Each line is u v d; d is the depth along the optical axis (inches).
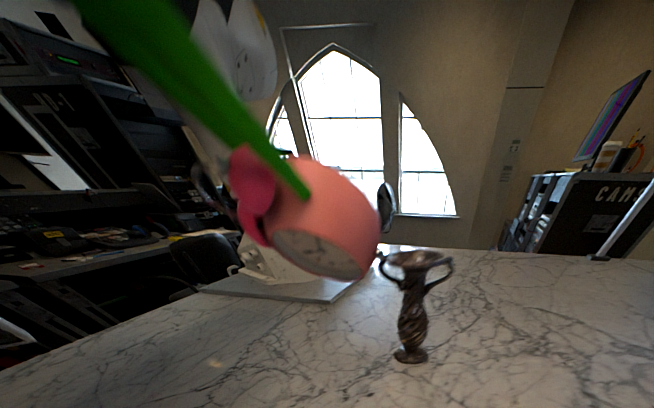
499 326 15.29
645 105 91.67
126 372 11.14
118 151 55.95
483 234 127.47
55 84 47.42
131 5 2.60
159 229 57.34
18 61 45.45
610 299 19.13
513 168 102.44
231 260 53.83
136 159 56.79
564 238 56.20
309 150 121.35
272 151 4.16
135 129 54.71
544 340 14.06
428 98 99.19
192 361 11.88
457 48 87.58
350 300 18.02
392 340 13.75
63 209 49.52
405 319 9.63
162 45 2.88
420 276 8.03
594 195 48.46
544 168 111.99
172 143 65.11
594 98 92.23
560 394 10.54
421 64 92.02
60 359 11.81
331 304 17.41
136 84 48.15
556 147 105.38
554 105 95.32
